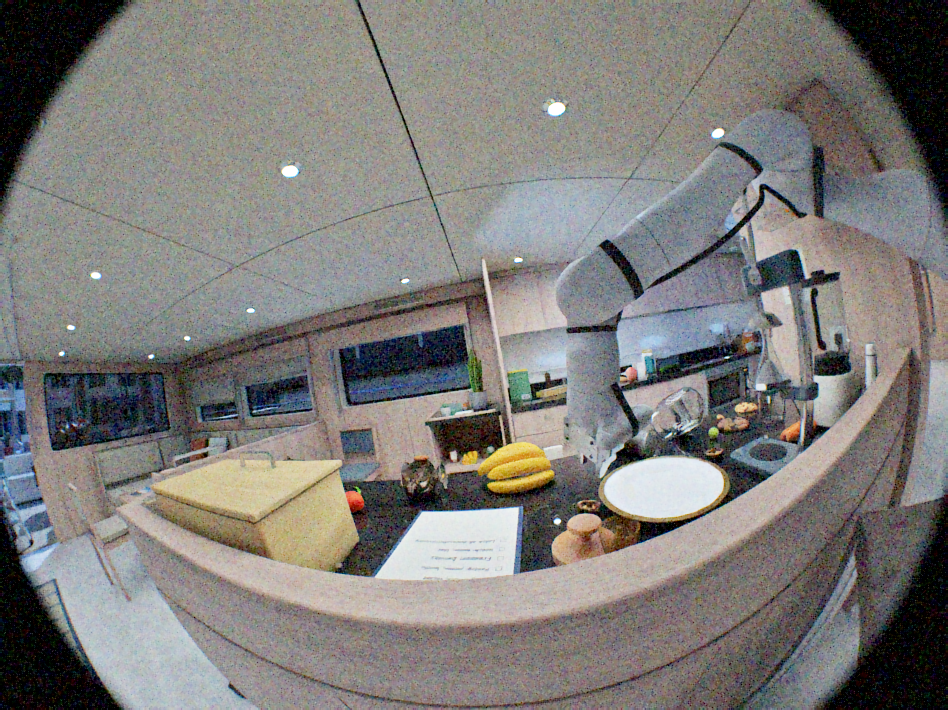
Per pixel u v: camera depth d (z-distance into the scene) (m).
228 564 0.170
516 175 0.953
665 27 0.227
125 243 0.461
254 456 1.487
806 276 0.497
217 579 0.146
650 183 0.995
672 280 2.069
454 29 0.320
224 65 0.200
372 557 0.386
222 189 0.574
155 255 0.651
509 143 0.759
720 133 0.543
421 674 0.143
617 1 0.199
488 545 0.395
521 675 0.137
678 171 0.866
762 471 0.301
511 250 1.765
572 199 1.167
